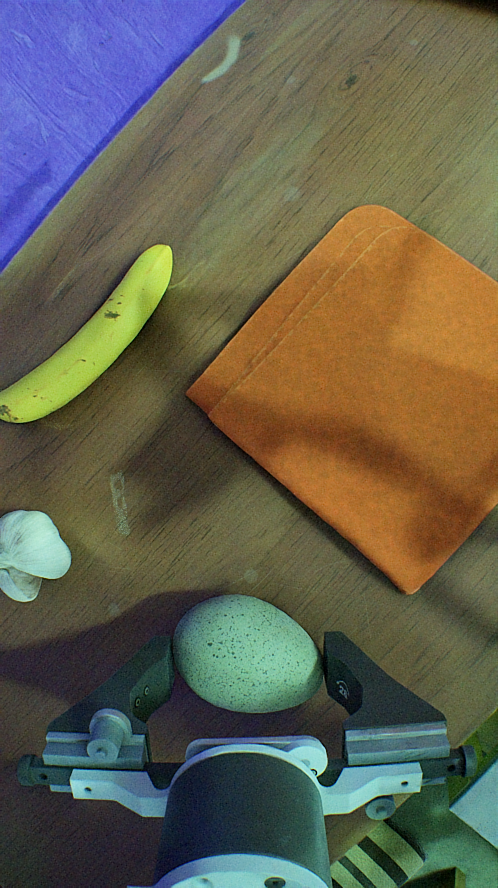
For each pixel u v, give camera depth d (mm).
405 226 336
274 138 379
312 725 311
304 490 323
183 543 351
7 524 348
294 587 327
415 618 305
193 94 406
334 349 337
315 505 320
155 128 411
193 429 361
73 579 369
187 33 421
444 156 341
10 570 341
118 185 411
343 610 317
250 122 387
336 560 323
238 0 429
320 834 170
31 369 406
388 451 319
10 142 381
